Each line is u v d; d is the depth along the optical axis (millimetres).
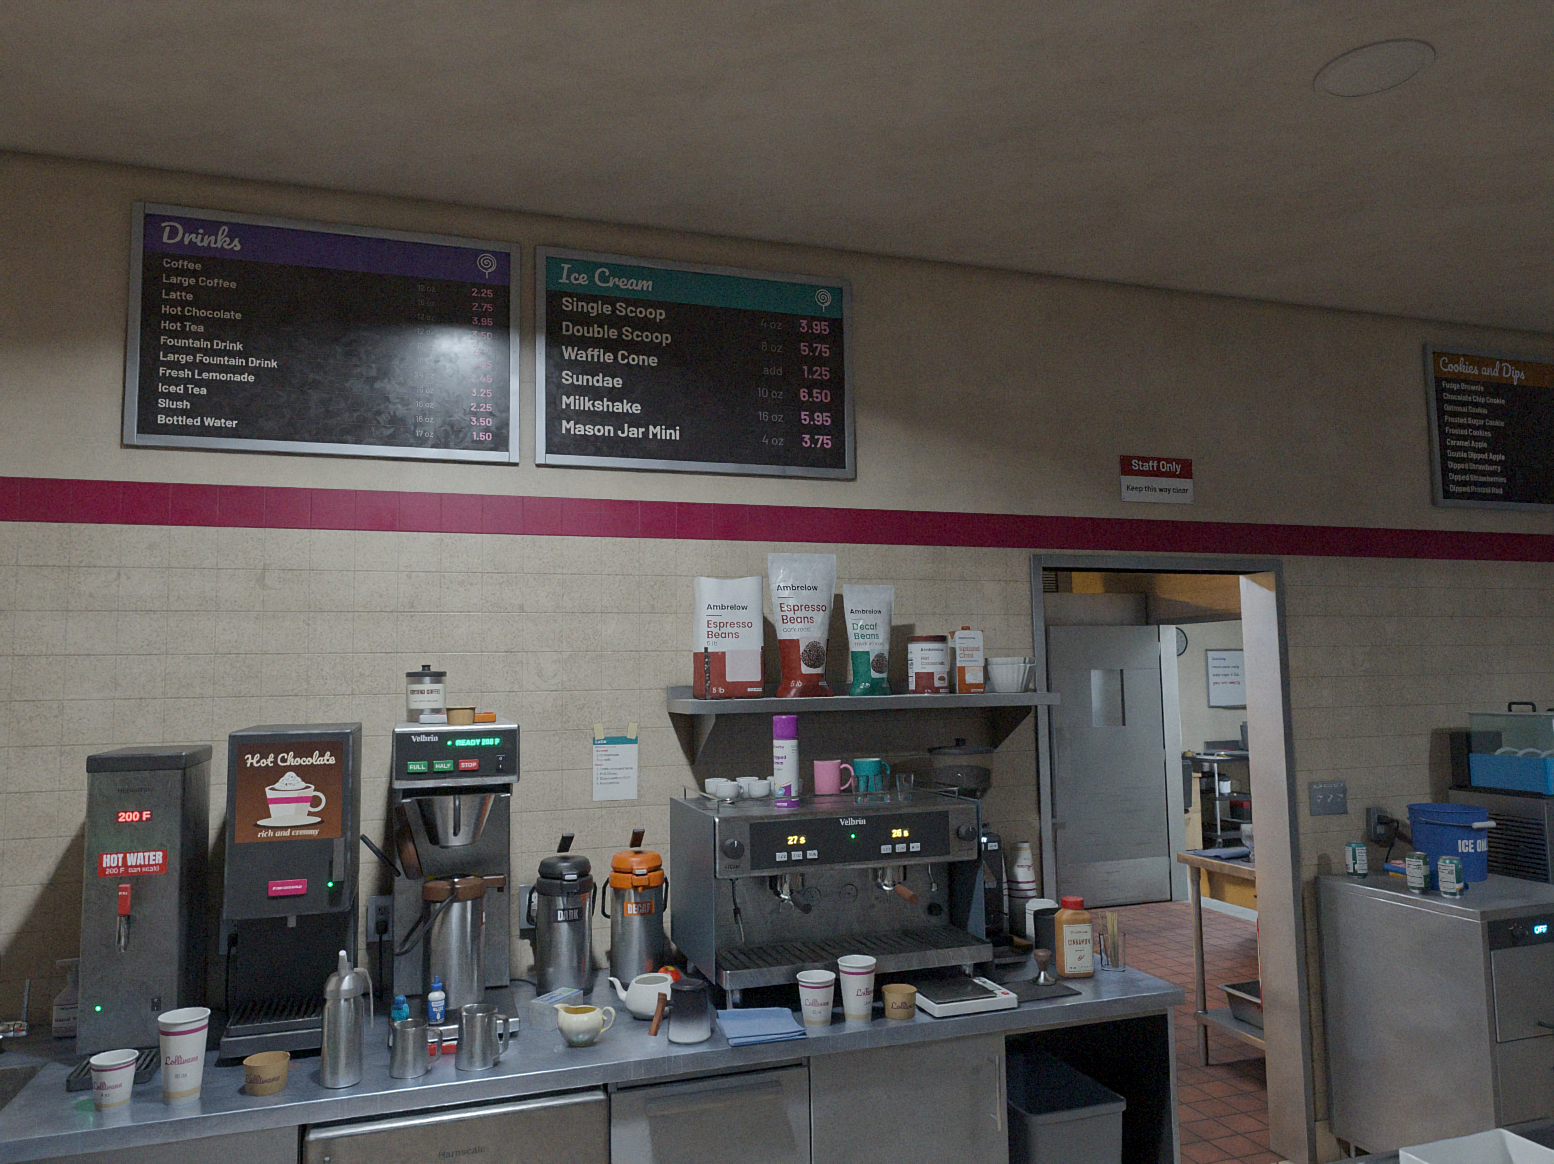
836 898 2849
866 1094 2454
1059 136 2725
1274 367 3943
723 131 2673
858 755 3292
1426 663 4048
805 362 3339
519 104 2533
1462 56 2396
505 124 2623
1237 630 11286
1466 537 4168
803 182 2956
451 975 2458
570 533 3072
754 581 3036
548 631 3030
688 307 3234
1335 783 3855
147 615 2718
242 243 2855
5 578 2628
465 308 3024
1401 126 2701
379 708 2871
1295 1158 3718
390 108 2542
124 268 2771
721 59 2362
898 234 3314
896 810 2750
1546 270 3702
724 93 2500
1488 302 4018
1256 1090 4370
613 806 3044
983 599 3477
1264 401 3914
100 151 2724
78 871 2622
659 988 2542
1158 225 3278
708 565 3195
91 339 2733
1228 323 3894
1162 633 8172
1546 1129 1582
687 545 3180
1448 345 4230
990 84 2479
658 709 3109
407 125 2621
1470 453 4199
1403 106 2605
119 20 2190
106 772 2333
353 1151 2066
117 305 2759
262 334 2850
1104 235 3346
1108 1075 2977
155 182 2812
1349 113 2634
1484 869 3626
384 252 2968
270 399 2842
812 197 3049
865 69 2410
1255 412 3897
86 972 2289
